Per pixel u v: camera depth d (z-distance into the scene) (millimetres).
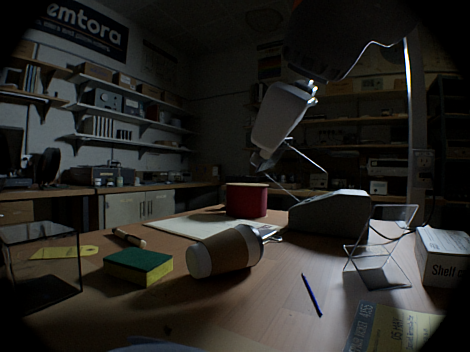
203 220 629
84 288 247
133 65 2462
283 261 363
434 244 284
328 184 2321
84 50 1950
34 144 1657
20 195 1102
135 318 203
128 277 273
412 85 569
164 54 2859
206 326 199
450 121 1564
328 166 2391
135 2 2051
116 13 2189
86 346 157
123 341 170
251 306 235
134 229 527
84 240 422
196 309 226
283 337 185
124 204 1749
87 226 1503
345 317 211
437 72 1847
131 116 2208
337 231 499
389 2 190
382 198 1568
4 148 1452
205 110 3223
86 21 1910
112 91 2157
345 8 210
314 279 299
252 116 2615
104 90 1974
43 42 1606
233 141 3001
